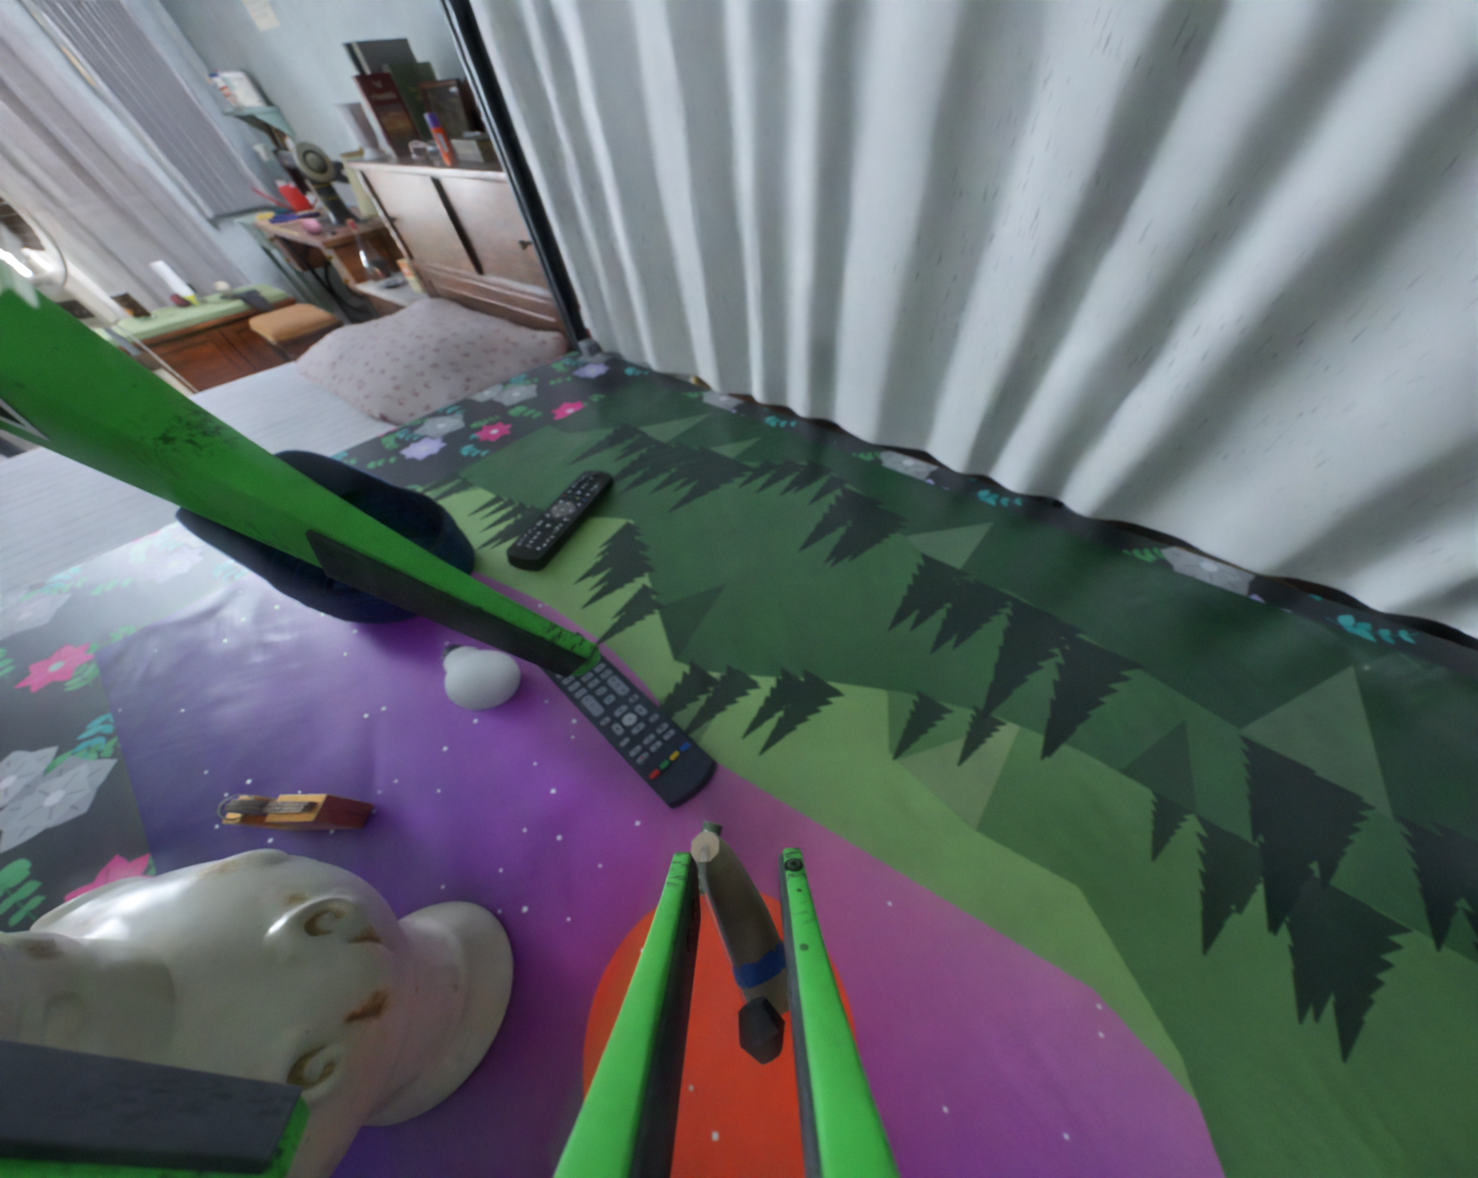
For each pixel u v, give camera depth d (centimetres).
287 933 16.6
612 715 39.4
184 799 39.5
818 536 55.2
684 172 56.8
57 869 36.6
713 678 43.7
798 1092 5.9
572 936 31.5
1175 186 34.0
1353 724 37.1
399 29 138.9
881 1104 25.6
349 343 136.8
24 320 6.4
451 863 34.9
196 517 46.0
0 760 43.1
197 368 237.1
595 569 54.1
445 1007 25.2
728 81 48.5
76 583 58.8
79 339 6.7
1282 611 44.3
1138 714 38.8
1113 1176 23.5
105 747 43.3
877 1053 26.9
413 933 26.0
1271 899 30.3
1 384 6.2
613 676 41.7
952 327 51.4
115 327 220.9
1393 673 39.6
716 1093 26.3
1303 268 32.7
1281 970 28.0
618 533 58.0
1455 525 37.7
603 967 30.3
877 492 59.8
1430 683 38.8
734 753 38.9
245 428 125.5
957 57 36.1
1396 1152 23.4
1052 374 47.6
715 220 59.4
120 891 18.2
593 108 58.7
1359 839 32.1
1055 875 31.9
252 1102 5.5
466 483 67.3
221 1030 14.6
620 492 63.5
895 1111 25.4
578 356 94.2
